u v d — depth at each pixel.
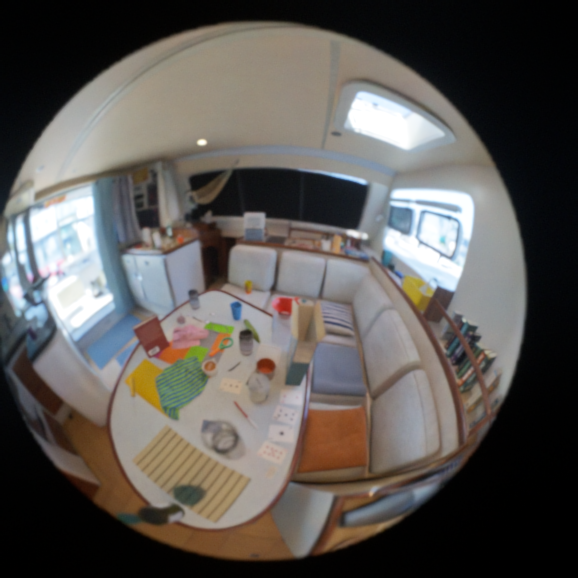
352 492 0.127
